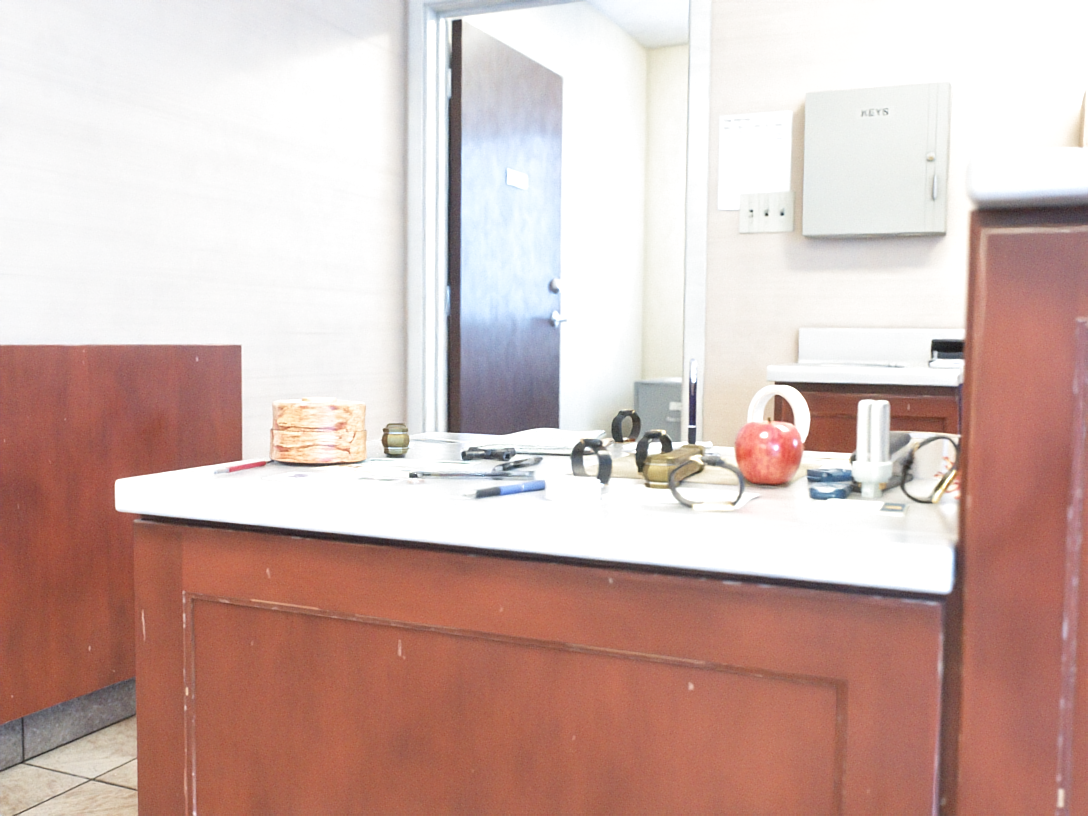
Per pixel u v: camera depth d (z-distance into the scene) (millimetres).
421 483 1209
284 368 3098
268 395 3036
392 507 1076
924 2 2962
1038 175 798
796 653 941
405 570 1099
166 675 1237
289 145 3082
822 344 3095
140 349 2500
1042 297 847
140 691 1254
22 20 2255
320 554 1140
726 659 967
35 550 2264
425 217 3631
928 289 2999
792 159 3129
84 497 2372
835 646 927
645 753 1012
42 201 2317
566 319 4462
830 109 2993
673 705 998
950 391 2606
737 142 3187
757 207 3172
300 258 3147
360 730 1141
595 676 1028
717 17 3195
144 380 2514
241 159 2896
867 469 1135
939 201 2892
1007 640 871
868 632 916
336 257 3312
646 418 5373
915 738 905
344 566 1129
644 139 5912
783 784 960
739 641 961
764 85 3150
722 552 942
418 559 1092
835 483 1171
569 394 5061
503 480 1249
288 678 1176
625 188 5662
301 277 3155
